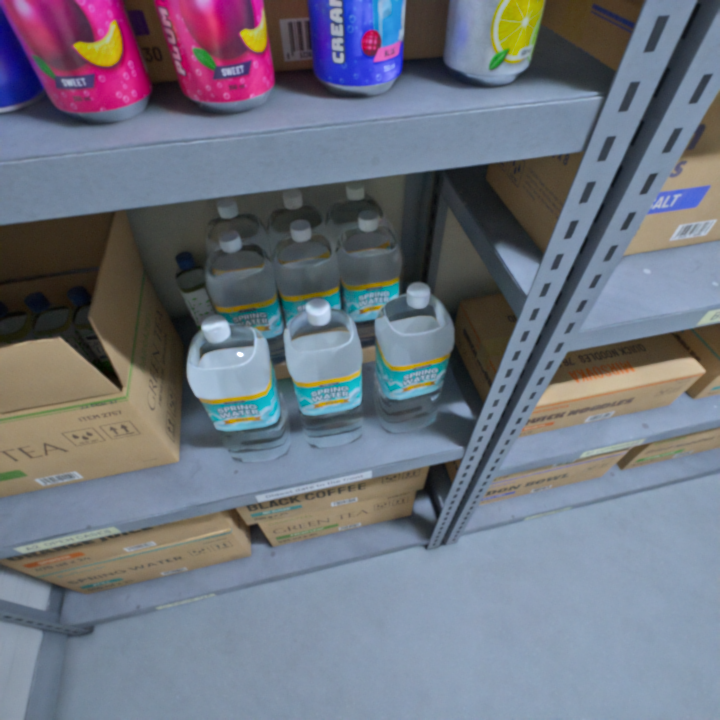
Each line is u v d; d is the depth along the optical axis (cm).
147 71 29.5
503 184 71.7
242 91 28.3
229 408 60.3
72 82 26.3
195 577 114.9
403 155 31.5
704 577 122.9
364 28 27.4
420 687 108.0
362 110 29.9
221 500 70.6
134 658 112.2
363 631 115.5
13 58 28.6
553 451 90.5
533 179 63.1
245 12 25.7
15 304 74.1
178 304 94.0
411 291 56.2
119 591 113.0
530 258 63.8
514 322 95.7
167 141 27.5
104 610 110.3
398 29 28.7
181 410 81.1
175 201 30.4
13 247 67.4
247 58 27.3
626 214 40.6
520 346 54.0
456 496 94.6
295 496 92.9
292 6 31.3
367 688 108.0
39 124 29.0
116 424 62.5
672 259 63.3
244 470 73.5
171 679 109.4
